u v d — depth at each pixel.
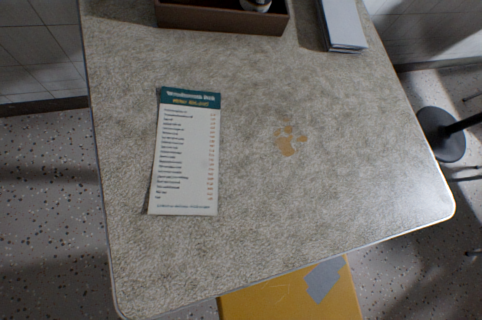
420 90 1.552
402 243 1.223
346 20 0.471
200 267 0.318
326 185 0.390
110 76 0.365
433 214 0.417
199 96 0.384
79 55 0.796
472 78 1.692
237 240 0.338
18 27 0.656
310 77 0.444
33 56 0.755
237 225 0.343
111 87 0.361
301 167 0.390
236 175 0.363
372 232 0.384
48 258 0.901
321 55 0.465
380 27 1.053
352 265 1.137
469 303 1.208
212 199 0.344
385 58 0.499
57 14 0.648
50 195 0.960
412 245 1.232
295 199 0.372
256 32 0.439
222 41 0.426
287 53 0.449
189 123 0.370
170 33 0.408
